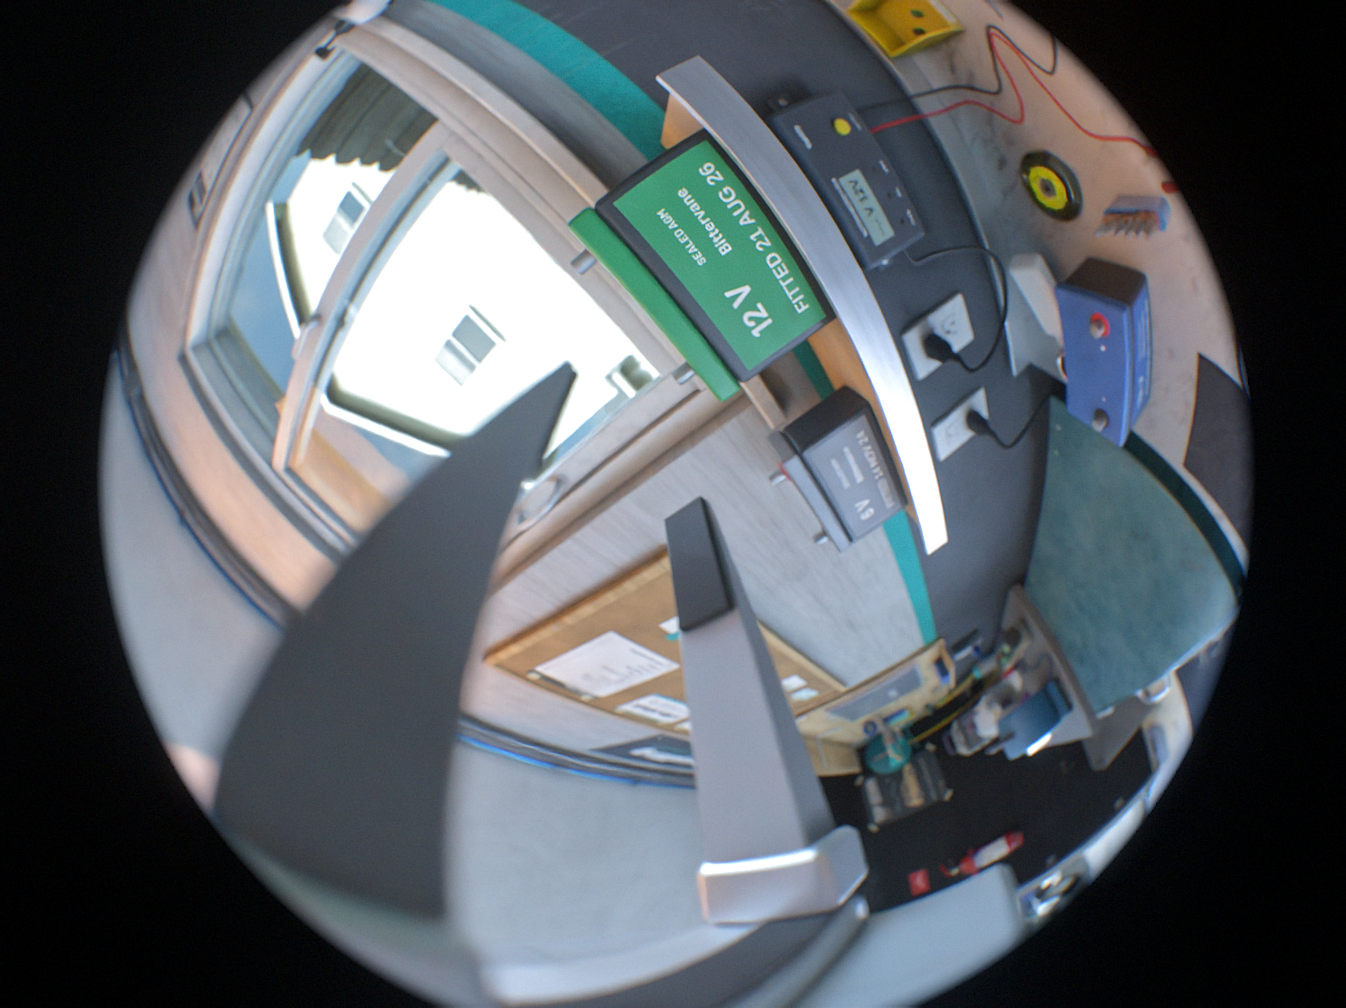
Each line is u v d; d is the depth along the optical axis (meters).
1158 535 0.140
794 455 0.301
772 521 0.480
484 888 0.427
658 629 0.581
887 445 0.306
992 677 1.188
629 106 0.202
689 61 0.097
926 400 0.394
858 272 0.170
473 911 0.327
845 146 0.196
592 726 0.898
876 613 0.669
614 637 0.583
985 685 1.442
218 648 0.255
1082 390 0.190
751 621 0.062
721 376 0.228
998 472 0.483
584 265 0.198
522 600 0.534
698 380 0.394
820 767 1.072
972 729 1.065
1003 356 0.359
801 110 0.179
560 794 0.906
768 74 0.182
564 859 0.694
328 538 0.470
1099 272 0.118
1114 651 0.246
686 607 0.066
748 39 0.154
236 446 0.321
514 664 0.635
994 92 0.085
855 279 0.173
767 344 0.218
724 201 0.163
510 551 0.512
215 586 0.323
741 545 0.500
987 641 1.033
